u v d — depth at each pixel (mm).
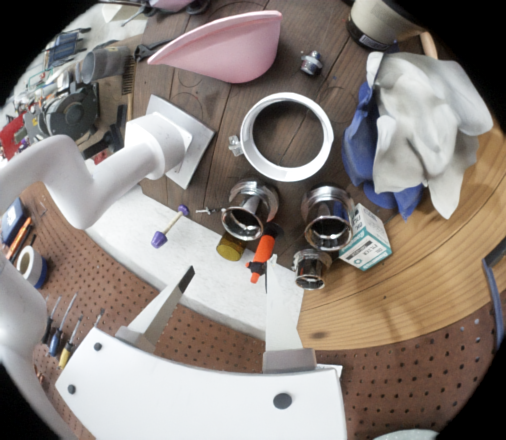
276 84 180
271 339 70
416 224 188
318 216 231
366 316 227
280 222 407
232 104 228
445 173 73
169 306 110
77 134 234
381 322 186
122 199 489
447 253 104
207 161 342
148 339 79
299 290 526
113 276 328
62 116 138
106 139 358
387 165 126
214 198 424
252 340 366
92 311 252
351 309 277
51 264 234
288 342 66
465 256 67
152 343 81
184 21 84
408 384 64
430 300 111
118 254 386
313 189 270
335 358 231
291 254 486
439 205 99
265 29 66
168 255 448
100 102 266
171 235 487
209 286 440
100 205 179
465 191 71
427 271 137
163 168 284
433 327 84
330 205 234
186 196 455
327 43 92
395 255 223
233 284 467
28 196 235
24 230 170
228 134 278
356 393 130
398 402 55
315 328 353
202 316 365
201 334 338
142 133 229
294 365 52
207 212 477
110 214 439
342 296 327
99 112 297
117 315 281
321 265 363
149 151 245
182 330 328
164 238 409
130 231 440
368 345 182
